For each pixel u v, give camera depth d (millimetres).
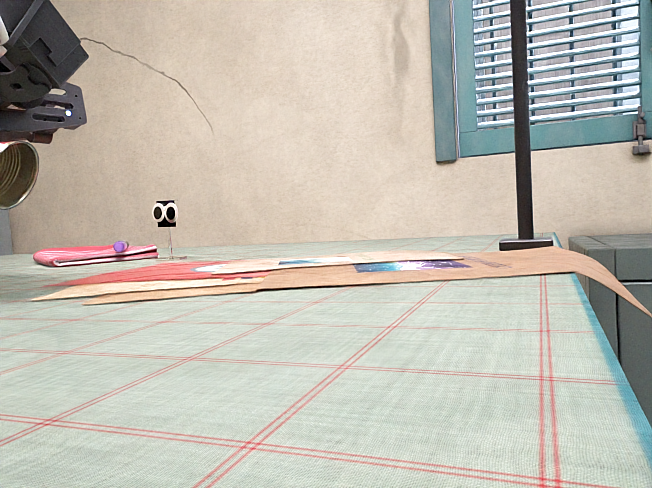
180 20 1765
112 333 281
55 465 127
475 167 1479
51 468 125
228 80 1721
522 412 141
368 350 214
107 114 1893
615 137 1365
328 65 1603
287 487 109
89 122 1922
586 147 1383
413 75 1519
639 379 987
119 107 1873
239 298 379
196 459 125
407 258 551
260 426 142
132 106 1854
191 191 1798
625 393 151
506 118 2565
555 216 1419
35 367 220
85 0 1889
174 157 1811
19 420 159
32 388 191
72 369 213
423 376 176
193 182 1793
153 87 1819
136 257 892
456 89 1520
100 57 1885
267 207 1706
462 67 1478
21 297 466
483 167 1472
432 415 143
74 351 245
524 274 406
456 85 1524
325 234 1645
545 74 2495
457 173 1497
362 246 897
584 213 1395
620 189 1364
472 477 109
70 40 455
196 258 846
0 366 226
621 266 983
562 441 123
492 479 108
